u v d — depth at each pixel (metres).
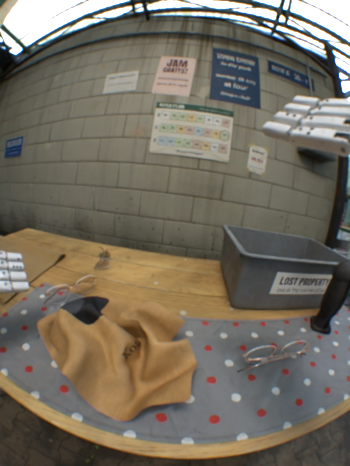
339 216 0.810
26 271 0.347
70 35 0.722
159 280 0.472
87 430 0.080
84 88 1.068
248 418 0.117
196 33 0.889
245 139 1.146
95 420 0.097
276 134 0.119
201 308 0.371
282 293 0.351
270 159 1.168
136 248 1.372
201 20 0.851
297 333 0.277
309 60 0.872
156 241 1.348
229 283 0.433
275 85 1.008
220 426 0.111
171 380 0.157
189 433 0.102
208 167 1.208
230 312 0.362
